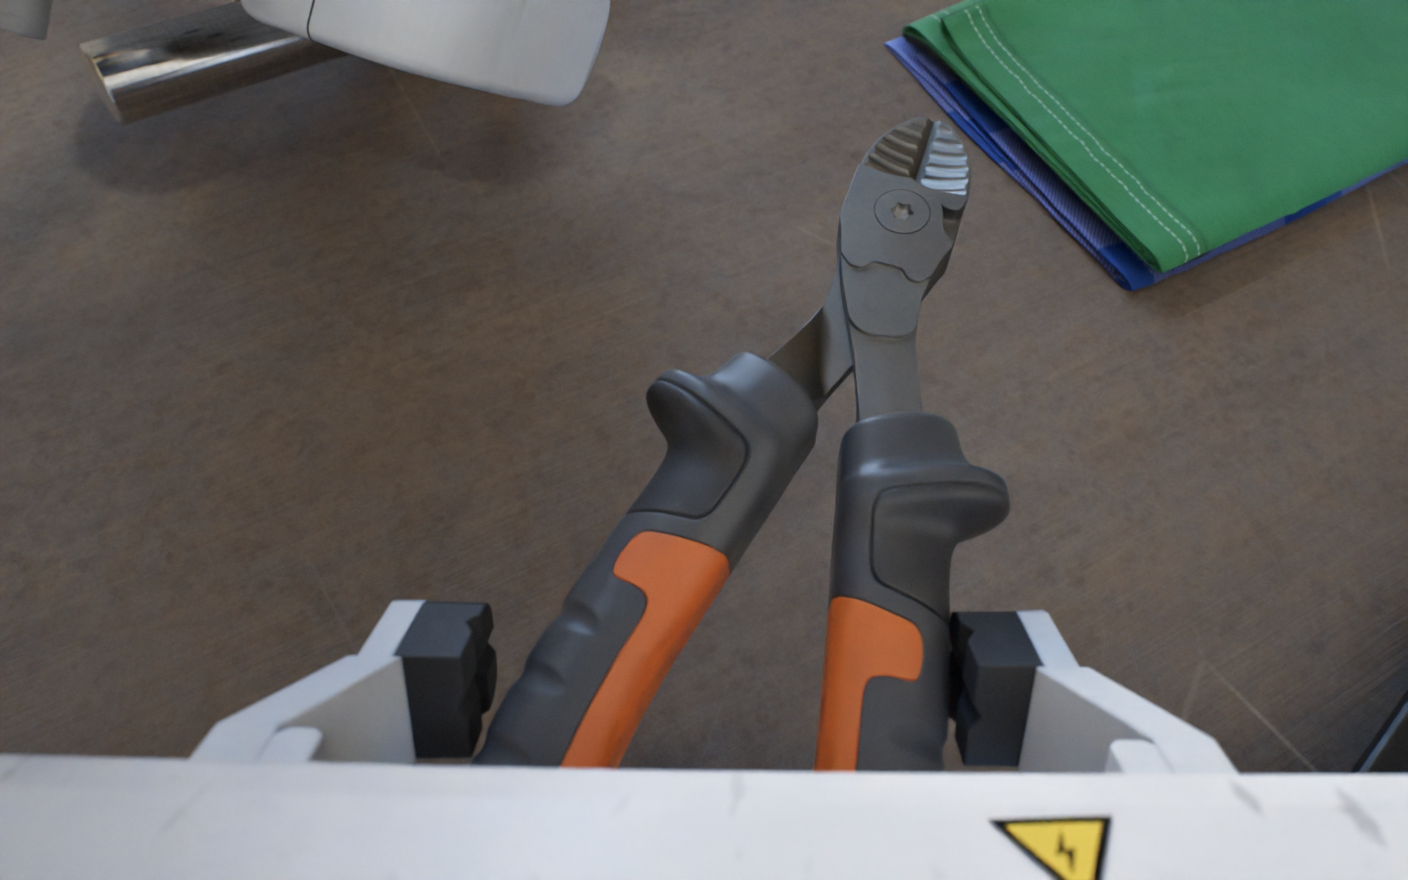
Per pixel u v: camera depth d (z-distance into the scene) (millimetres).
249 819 87
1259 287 296
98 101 331
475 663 136
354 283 289
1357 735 222
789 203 311
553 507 250
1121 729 117
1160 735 114
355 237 299
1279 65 329
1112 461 261
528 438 261
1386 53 334
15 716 218
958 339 282
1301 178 298
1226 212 289
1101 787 95
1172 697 227
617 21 360
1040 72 324
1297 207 296
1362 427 269
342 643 230
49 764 94
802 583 240
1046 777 97
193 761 95
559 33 256
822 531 248
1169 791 94
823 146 325
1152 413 270
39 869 81
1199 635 235
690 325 283
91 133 323
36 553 240
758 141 326
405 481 253
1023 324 286
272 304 284
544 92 263
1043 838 87
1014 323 286
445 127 327
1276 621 237
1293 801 93
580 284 291
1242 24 341
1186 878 83
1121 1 347
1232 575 244
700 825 88
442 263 294
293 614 233
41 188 308
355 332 279
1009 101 316
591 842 86
